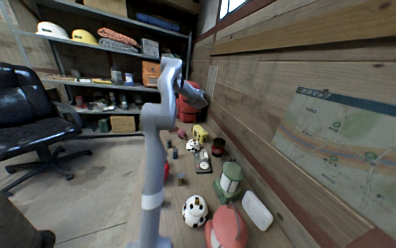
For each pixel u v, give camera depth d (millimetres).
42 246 752
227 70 851
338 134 308
